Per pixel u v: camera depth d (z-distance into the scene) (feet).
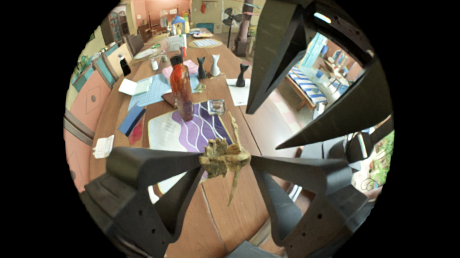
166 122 1.138
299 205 0.805
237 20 4.147
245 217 0.747
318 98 4.314
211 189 0.859
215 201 0.806
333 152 0.930
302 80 4.940
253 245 0.517
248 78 1.763
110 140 0.847
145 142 0.986
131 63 1.957
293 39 0.193
